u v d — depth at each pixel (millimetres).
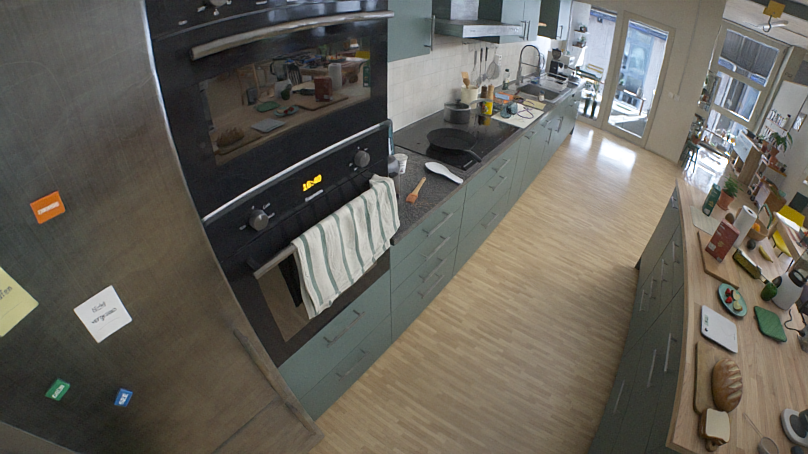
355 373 1510
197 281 561
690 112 3542
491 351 1862
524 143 2261
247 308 778
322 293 923
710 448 515
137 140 362
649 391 968
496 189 2108
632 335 1599
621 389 1217
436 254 1697
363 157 888
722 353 745
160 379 532
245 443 879
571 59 3507
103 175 331
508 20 1817
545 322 2008
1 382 223
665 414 738
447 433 1480
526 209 2941
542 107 2527
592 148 4145
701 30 2742
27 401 261
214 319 629
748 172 3876
